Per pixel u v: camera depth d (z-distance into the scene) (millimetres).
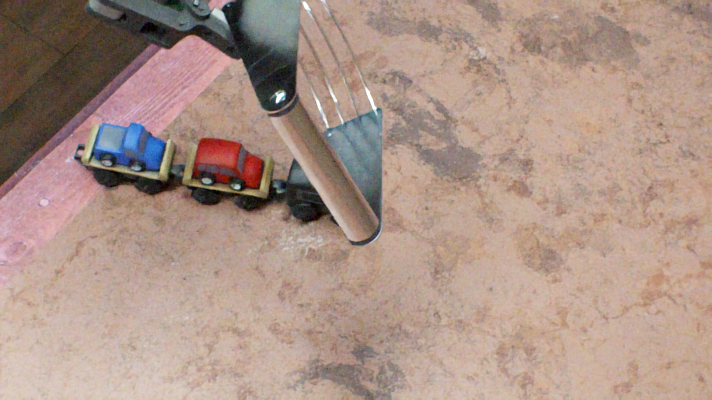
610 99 1459
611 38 1495
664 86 1470
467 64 1469
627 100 1460
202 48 1459
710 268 1376
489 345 1325
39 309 1315
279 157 1405
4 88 2364
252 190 1356
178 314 1321
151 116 1418
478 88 1456
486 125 1436
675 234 1391
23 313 1312
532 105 1450
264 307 1329
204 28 1124
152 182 1363
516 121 1440
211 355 1304
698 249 1385
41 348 1297
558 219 1391
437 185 1400
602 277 1364
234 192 1356
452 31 1487
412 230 1376
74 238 1351
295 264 1352
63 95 2364
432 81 1456
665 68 1481
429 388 1302
